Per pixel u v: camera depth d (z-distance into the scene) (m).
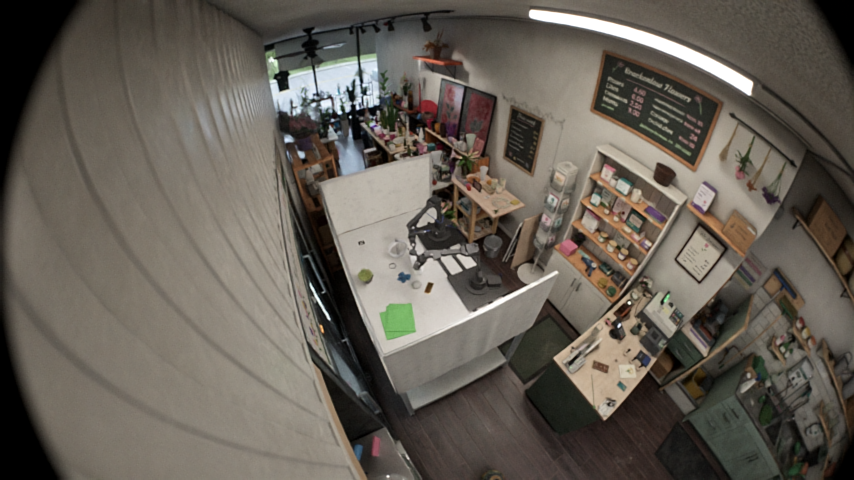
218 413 0.160
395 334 1.970
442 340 1.379
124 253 0.109
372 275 2.273
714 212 1.445
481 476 1.931
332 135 5.005
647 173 1.796
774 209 0.938
